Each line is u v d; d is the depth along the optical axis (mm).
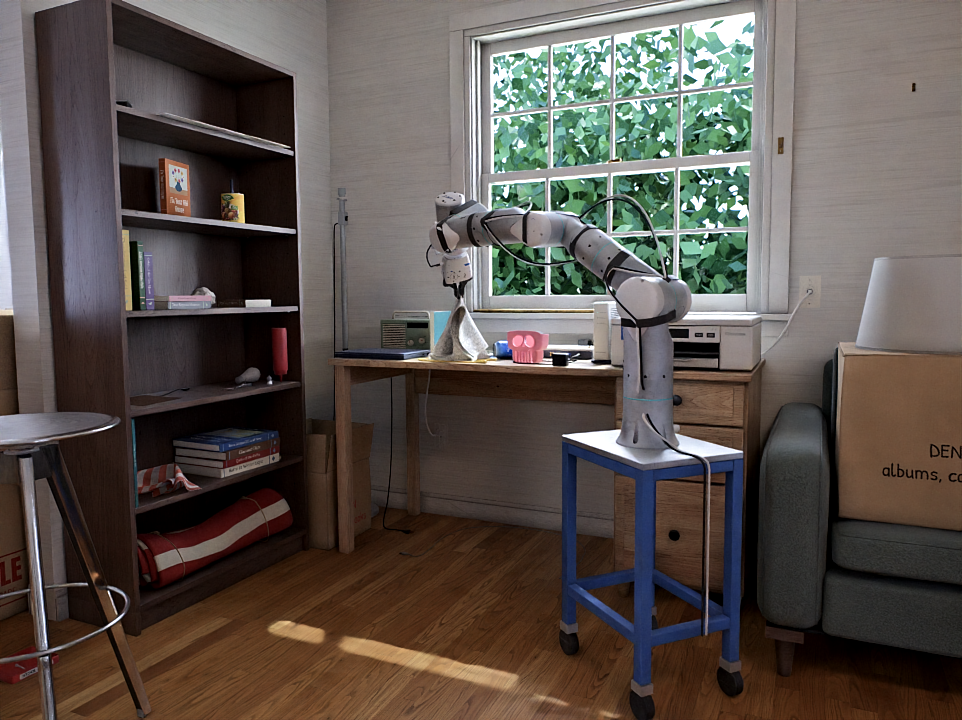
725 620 1762
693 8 2756
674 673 1900
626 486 2312
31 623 2222
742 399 2144
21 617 2264
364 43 3281
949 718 1690
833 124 2507
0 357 2211
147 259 2174
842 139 2499
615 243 1946
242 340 2877
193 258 2641
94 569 1578
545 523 3069
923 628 1702
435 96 3150
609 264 1900
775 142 2573
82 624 2212
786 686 1833
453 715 1718
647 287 1747
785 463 1790
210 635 2134
